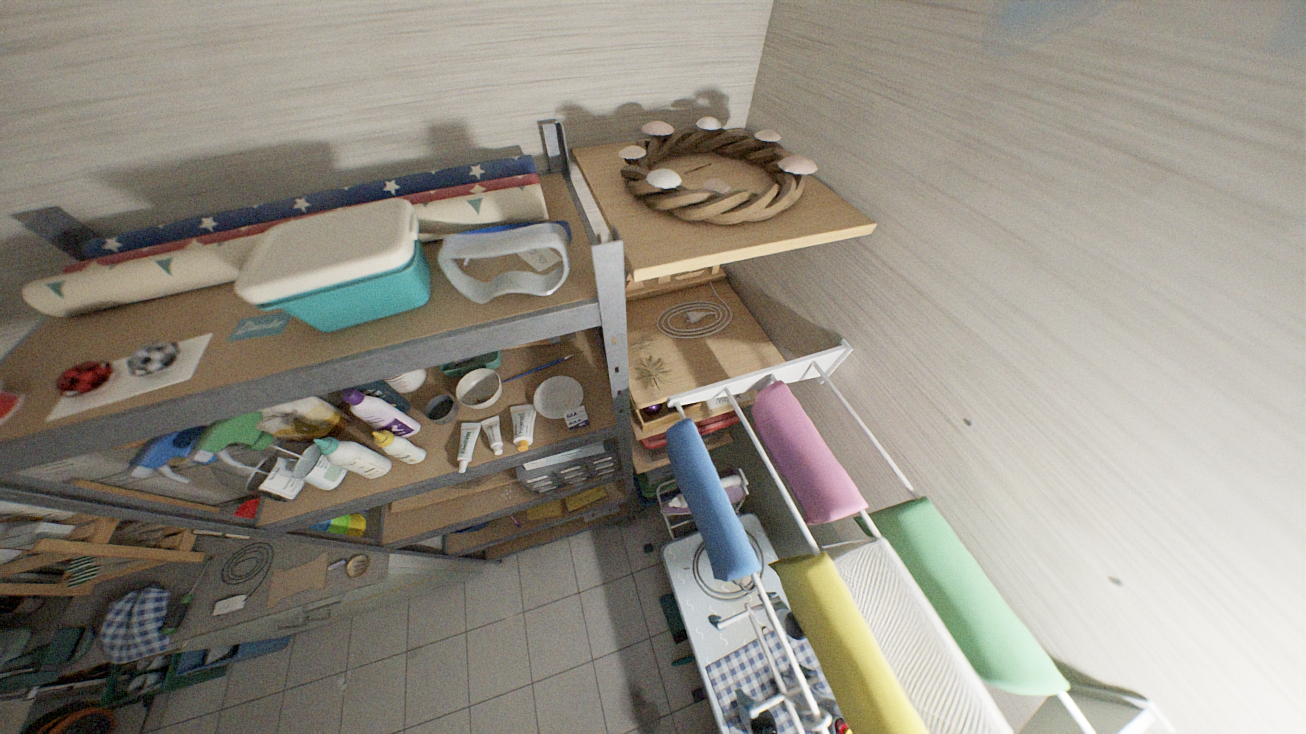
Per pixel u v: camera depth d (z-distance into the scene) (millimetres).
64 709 1238
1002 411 355
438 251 448
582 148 587
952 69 315
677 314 814
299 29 372
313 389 346
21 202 392
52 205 406
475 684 1379
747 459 1083
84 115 358
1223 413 211
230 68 376
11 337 507
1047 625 352
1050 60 250
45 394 307
